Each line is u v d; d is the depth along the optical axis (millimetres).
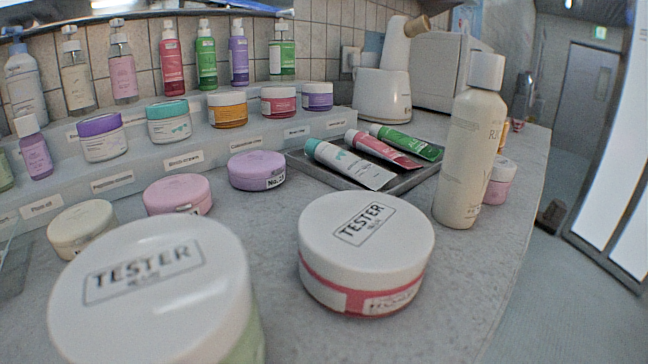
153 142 340
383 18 817
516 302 1111
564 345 828
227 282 92
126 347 63
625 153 1035
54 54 305
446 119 718
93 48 350
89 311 72
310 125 457
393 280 135
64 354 56
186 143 329
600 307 949
